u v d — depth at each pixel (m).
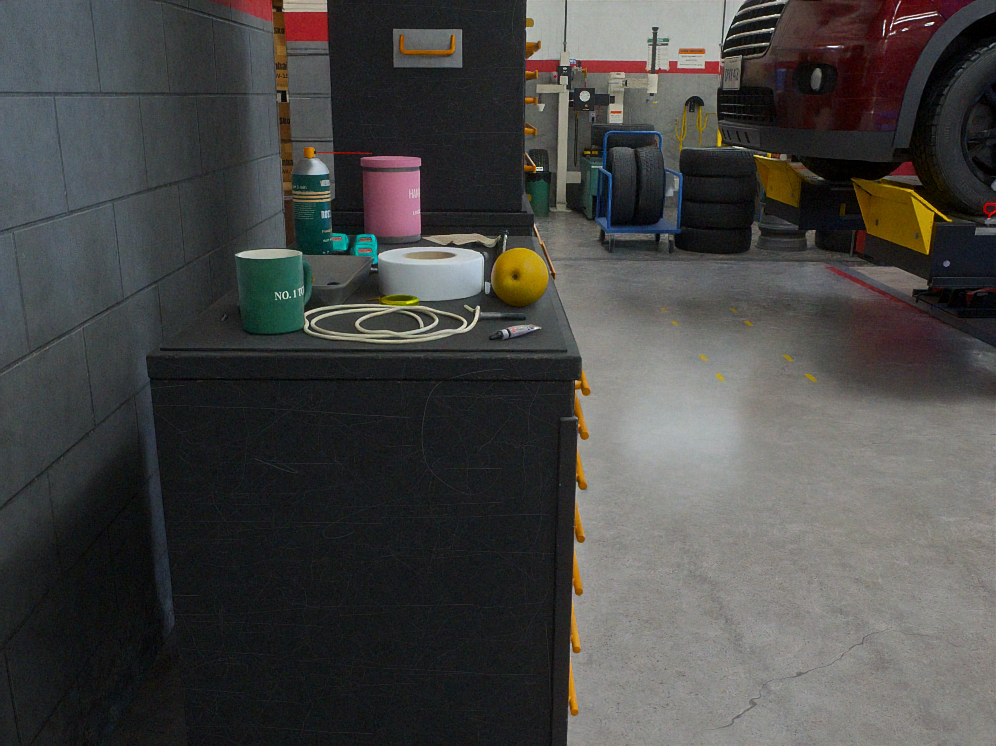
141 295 1.994
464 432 1.098
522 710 1.210
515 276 1.257
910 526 2.753
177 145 2.224
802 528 2.735
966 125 3.665
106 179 1.808
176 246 2.220
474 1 1.984
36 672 1.531
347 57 2.014
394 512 1.127
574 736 1.841
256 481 1.113
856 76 3.636
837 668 2.067
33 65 1.514
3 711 1.426
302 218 1.587
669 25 9.979
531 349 1.083
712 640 2.169
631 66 10.095
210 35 2.488
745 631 2.207
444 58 2.014
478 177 2.091
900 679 2.029
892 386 4.086
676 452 3.311
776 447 3.365
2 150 1.418
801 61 3.817
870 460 3.251
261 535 1.133
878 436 3.482
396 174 1.785
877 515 2.824
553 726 1.211
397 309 1.250
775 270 6.789
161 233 2.116
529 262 1.259
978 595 2.374
